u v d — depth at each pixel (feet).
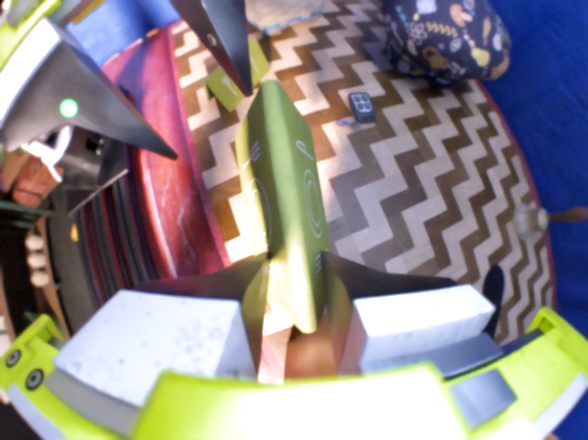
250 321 0.177
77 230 0.794
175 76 0.989
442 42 0.590
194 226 0.911
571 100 0.441
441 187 0.942
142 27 0.946
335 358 0.206
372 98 0.979
